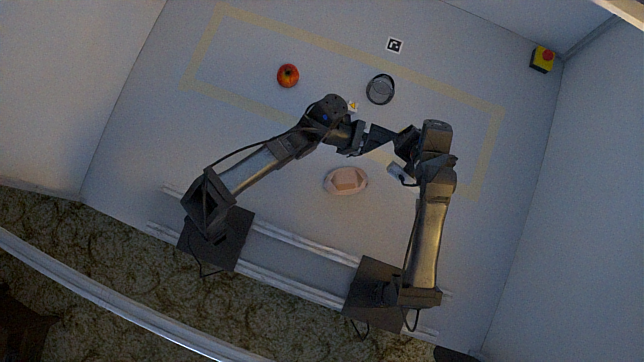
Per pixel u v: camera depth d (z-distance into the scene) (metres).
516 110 1.470
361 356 2.232
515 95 1.477
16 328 1.757
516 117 1.467
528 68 1.492
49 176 1.186
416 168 0.946
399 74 1.474
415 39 1.492
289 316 2.251
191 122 1.437
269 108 1.449
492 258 1.404
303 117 1.032
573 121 1.300
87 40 1.130
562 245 1.124
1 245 0.497
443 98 1.468
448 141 0.924
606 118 1.094
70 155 1.268
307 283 1.381
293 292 1.377
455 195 1.427
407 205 1.419
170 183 1.410
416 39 1.493
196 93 1.450
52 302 2.218
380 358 2.233
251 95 1.453
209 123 1.438
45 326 2.041
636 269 0.772
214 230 1.160
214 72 1.461
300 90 1.459
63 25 0.993
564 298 1.012
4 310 1.860
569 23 1.304
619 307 0.781
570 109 1.347
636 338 0.690
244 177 0.958
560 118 1.406
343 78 1.468
